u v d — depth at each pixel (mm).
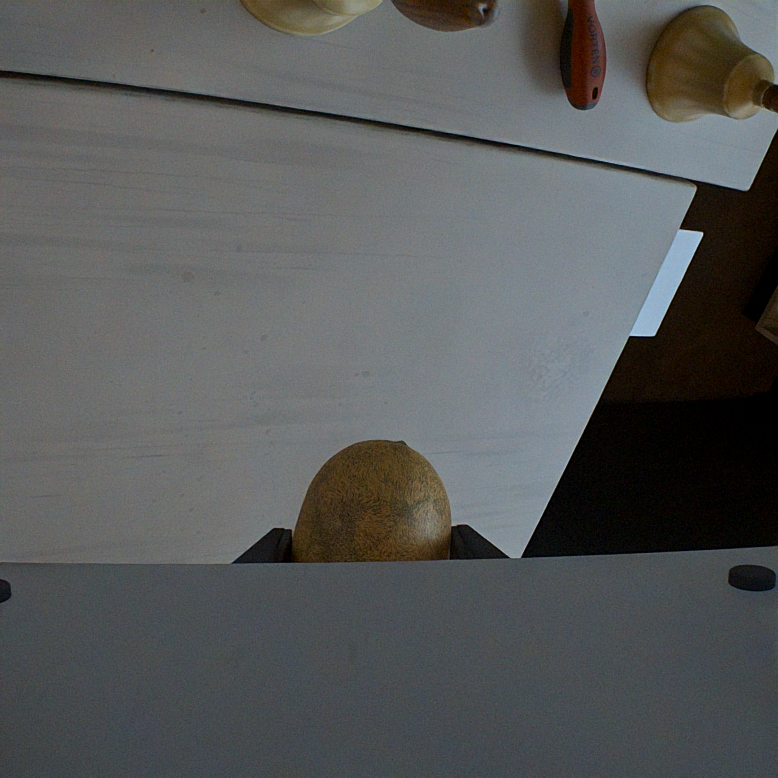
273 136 422
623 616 92
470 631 89
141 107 382
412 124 455
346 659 82
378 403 569
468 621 92
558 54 470
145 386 475
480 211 512
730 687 73
